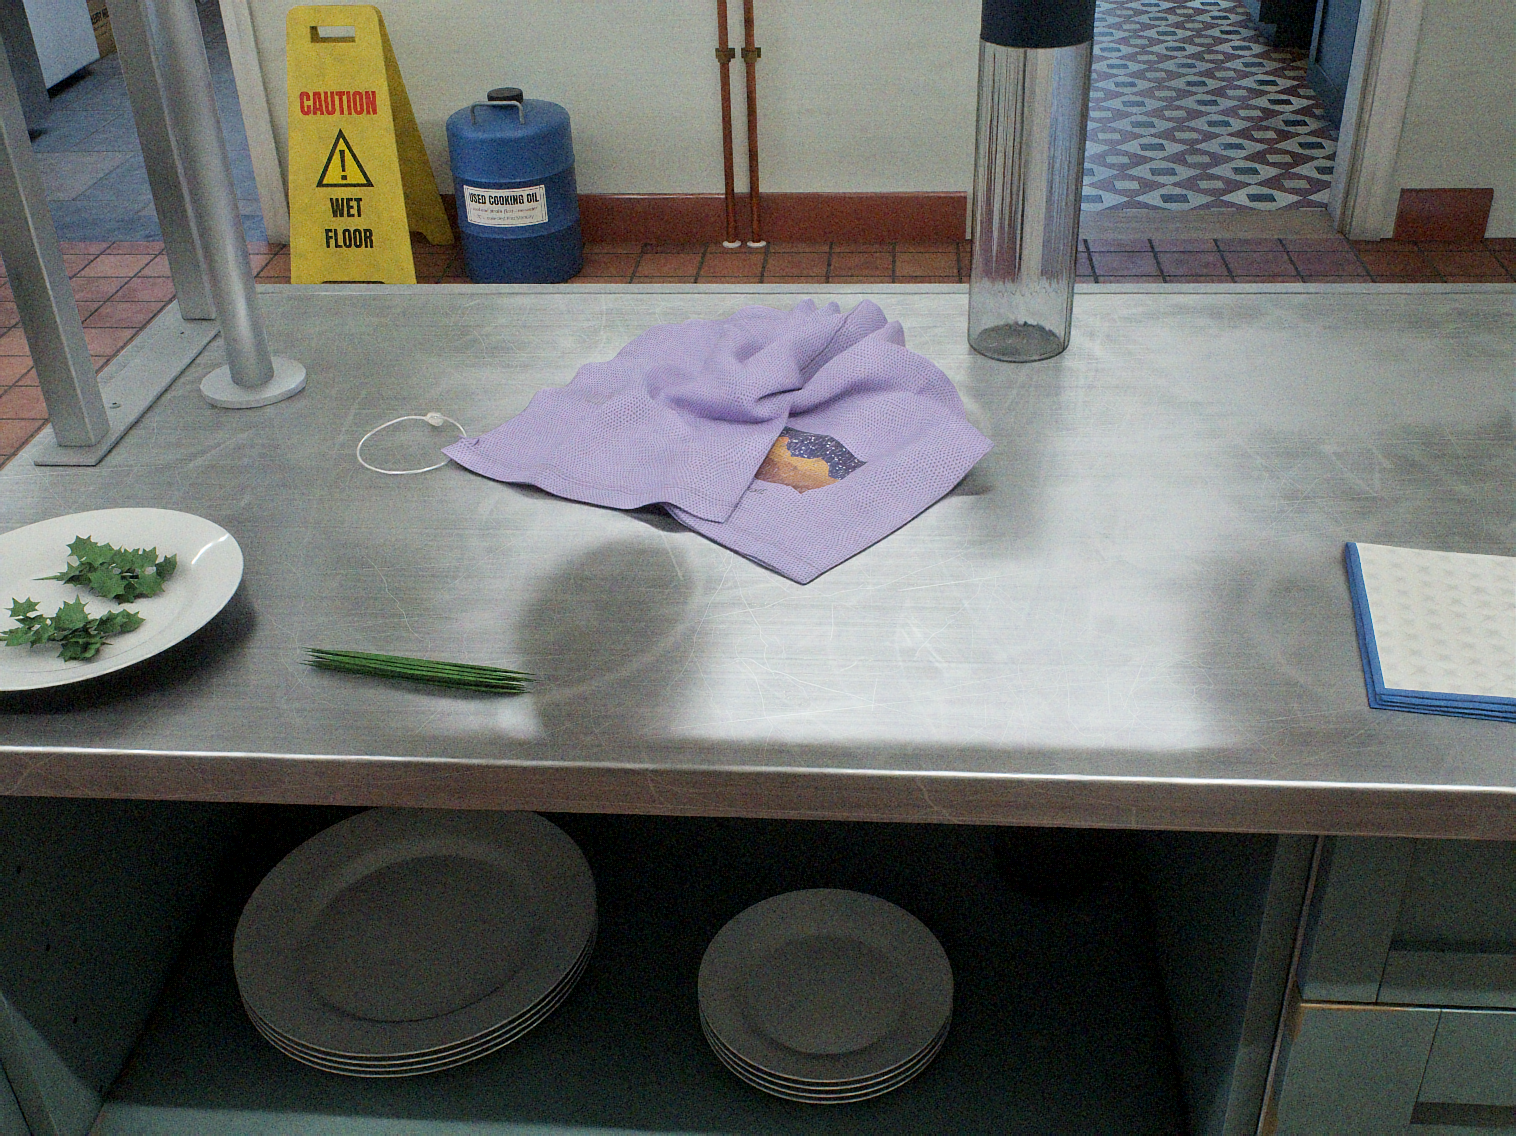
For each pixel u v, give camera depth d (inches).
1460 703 28.04
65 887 38.71
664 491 35.03
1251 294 44.73
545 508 35.66
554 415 39.36
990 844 47.88
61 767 28.90
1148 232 149.66
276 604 32.62
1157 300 44.60
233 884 47.55
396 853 46.69
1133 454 36.86
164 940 44.06
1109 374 40.59
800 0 139.48
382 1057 39.82
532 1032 42.24
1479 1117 33.31
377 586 33.08
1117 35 213.83
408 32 143.93
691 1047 41.61
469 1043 40.03
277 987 41.87
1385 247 144.26
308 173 139.32
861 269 144.16
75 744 28.81
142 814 42.65
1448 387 39.27
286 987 41.93
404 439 38.84
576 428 38.46
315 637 31.52
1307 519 34.08
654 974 43.86
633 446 37.06
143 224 161.72
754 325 42.99
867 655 30.33
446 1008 41.70
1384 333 42.15
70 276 149.72
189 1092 40.93
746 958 42.61
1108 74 197.35
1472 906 30.24
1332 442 37.02
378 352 43.41
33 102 187.98
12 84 34.86
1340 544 33.16
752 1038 40.11
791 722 28.62
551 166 138.21
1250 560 32.75
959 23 139.36
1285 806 26.96
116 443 39.21
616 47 143.04
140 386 41.67
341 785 28.55
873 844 48.06
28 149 35.54
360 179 139.03
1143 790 27.04
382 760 28.18
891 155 146.15
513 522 35.17
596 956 44.51
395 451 38.31
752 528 34.40
